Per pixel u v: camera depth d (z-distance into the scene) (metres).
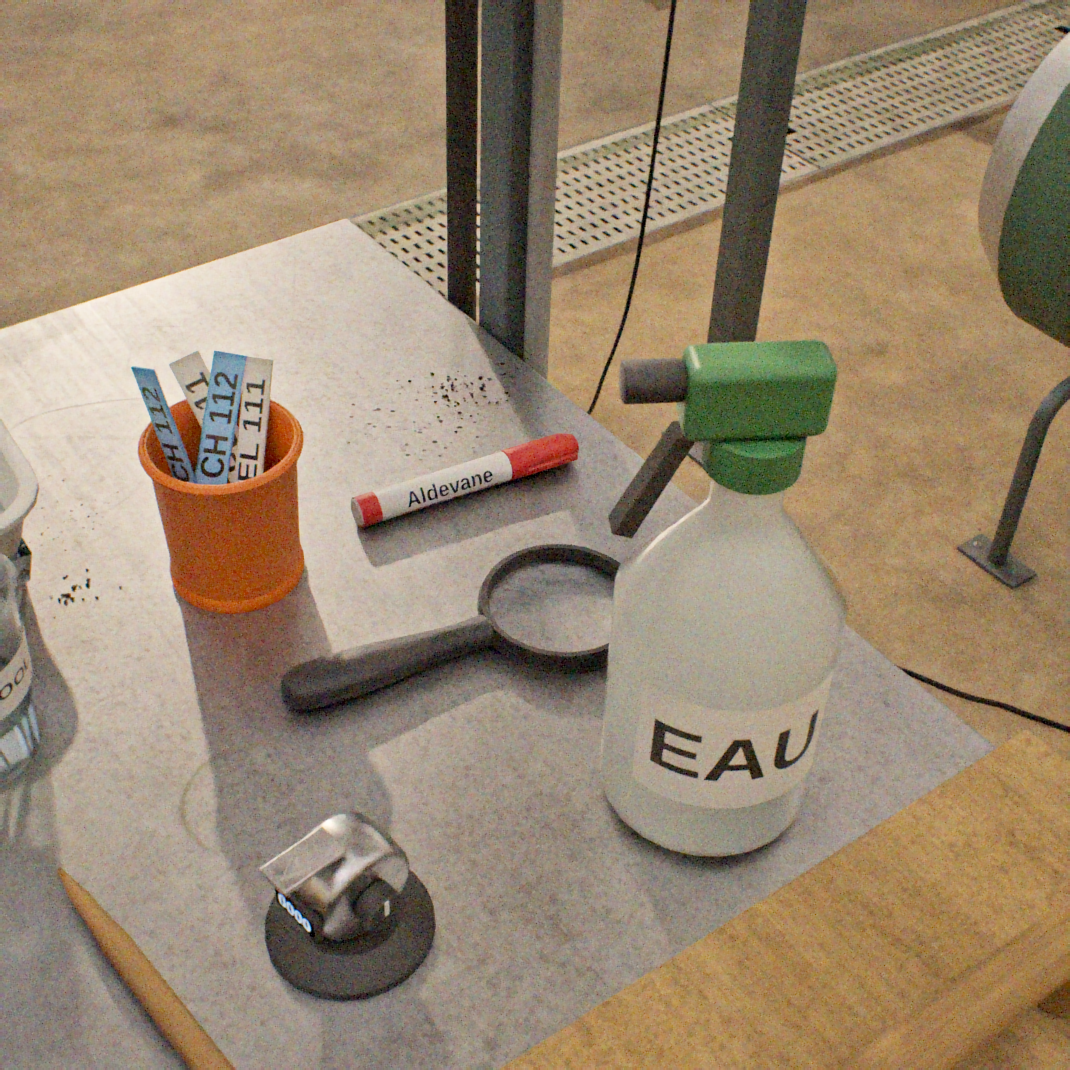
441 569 0.792
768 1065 0.545
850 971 0.575
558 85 0.837
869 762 0.702
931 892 0.603
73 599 0.765
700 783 0.620
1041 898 0.603
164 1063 0.579
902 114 3.117
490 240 0.923
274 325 0.956
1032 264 1.868
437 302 0.982
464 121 0.917
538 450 0.842
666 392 0.532
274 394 0.901
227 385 0.751
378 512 0.806
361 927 0.603
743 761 0.610
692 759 0.612
